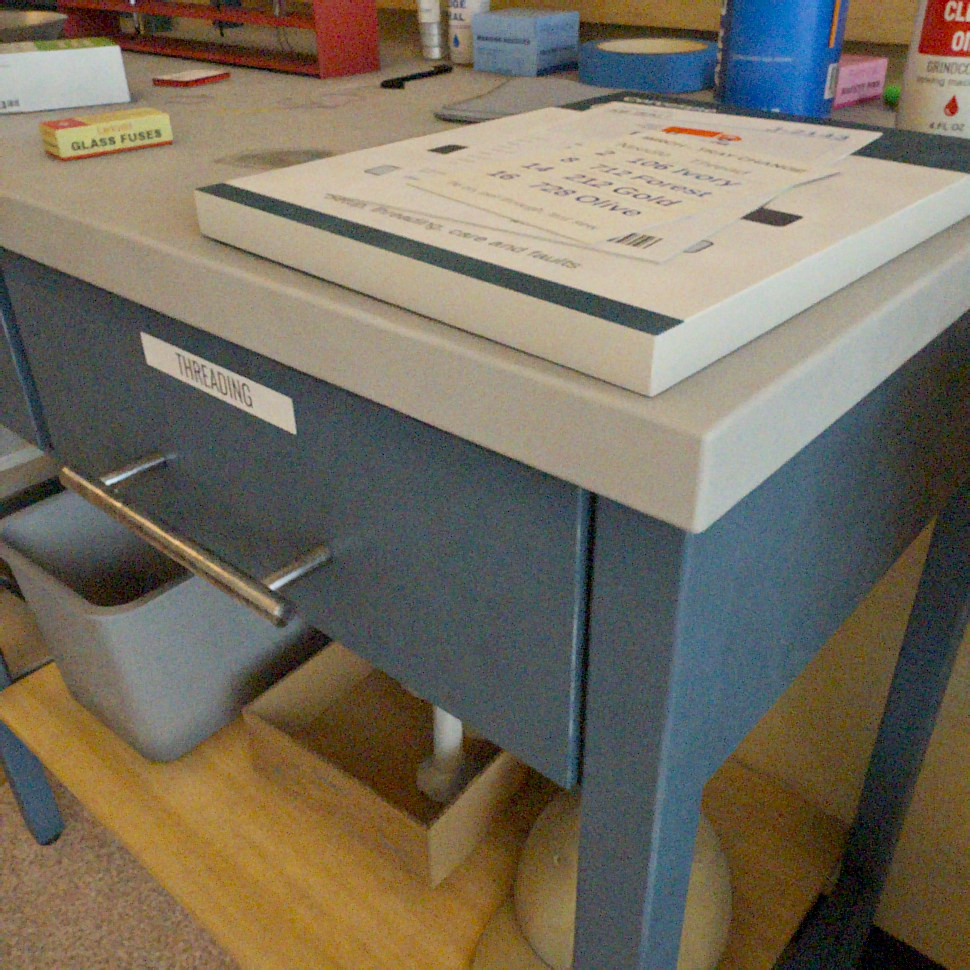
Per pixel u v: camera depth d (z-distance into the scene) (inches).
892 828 32.78
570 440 10.56
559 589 12.46
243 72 29.79
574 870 29.54
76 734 40.20
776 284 11.10
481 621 13.93
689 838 14.64
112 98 25.28
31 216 17.37
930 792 34.49
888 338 12.45
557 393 10.40
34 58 24.08
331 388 14.06
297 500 16.07
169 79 27.46
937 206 14.08
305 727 39.88
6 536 38.17
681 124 17.94
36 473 48.08
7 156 20.23
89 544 41.43
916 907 37.16
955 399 18.81
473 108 22.53
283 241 13.41
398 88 26.55
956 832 34.44
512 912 32.25
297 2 39.58
